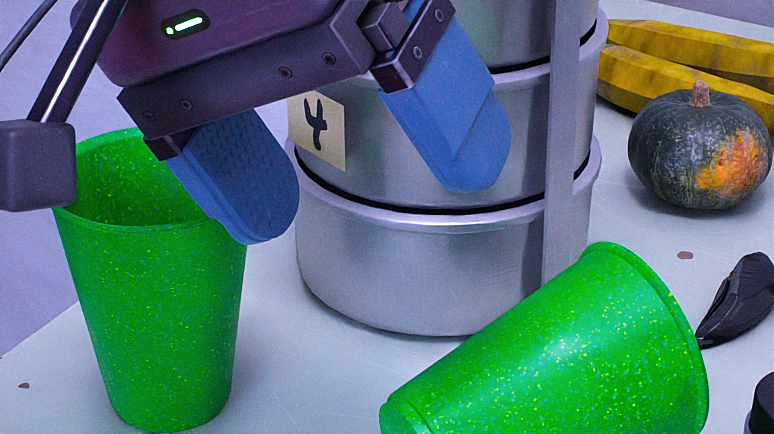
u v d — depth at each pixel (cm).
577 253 73.4
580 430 59.4
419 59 50.8
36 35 143.9
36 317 160.7
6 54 46.9
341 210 69.5
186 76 52.8
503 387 58.9
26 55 145.7
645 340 59.8
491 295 70.6
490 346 60.2
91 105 143.9
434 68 51.6
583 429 59.4
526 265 70.6
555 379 59.1
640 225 80.7
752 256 75.0
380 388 68.7
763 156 80.3
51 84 48.0
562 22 64.9
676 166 79.4
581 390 59.2
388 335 72.3
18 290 160.5
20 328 162.9
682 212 81.8
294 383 69.1
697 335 70.9
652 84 89.2
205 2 50.2
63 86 47.7
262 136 59.4
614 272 61.3
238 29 50.5
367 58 50.2
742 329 71.5
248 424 66.6
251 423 66.6
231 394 68.4
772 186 84.2
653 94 89.1
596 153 73.5
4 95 149.5
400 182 68.0
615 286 60.8
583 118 70.0
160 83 53.5
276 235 59.0
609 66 91.2
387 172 68.0
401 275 70.0
